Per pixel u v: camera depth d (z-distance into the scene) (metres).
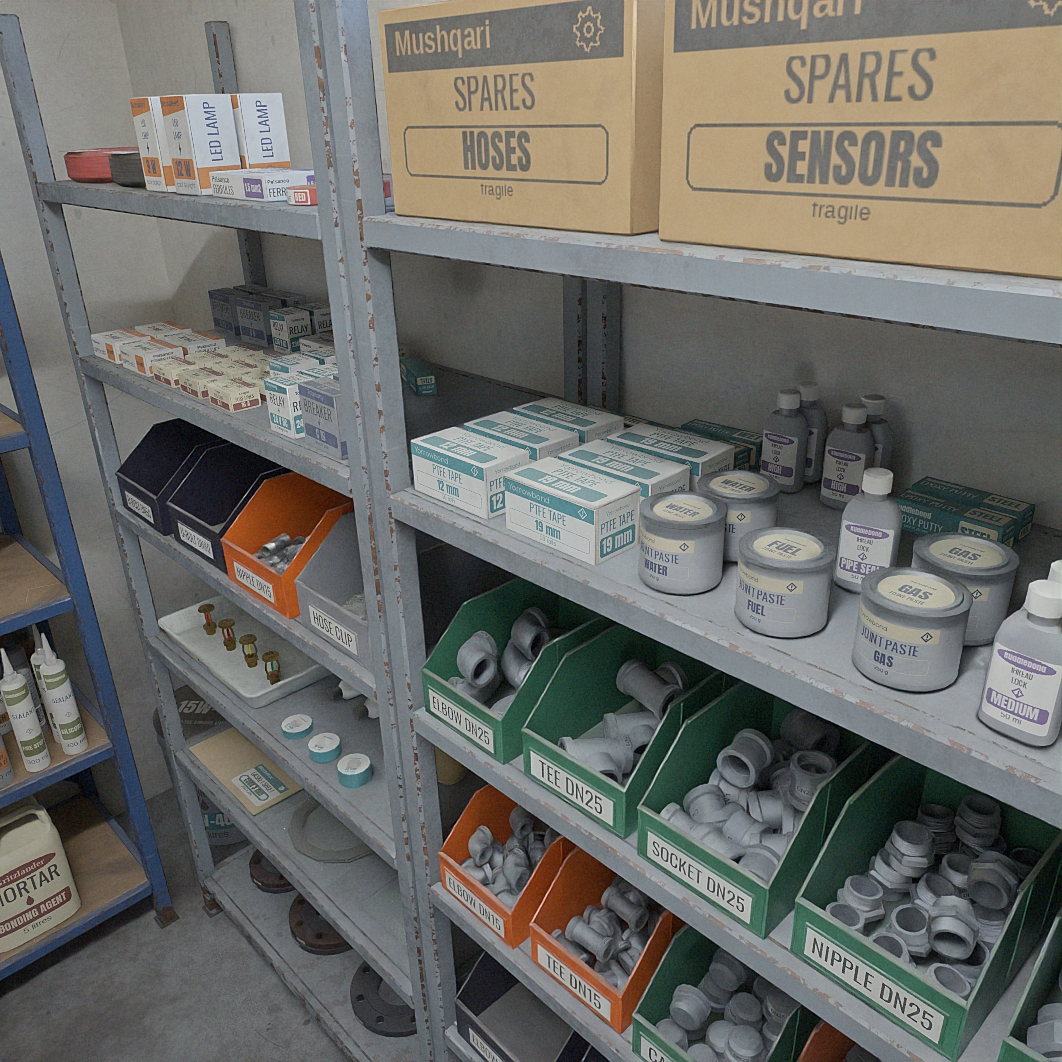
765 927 0.830
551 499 0.883
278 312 1.635
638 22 0.669
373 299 0.955
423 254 0.865
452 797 1.462
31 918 2.026
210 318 2.174
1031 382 0.902
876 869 0.865
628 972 1.135
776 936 0.842
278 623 1.390
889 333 0.990
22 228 2.025
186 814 2.138
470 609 1.167
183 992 2.073
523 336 1.409
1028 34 0.490
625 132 0.702
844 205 0.590
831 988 0.791
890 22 0.537
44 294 2.093
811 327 1.055
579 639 1.097
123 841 2.317
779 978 0.819
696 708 0.986
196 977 2.108
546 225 0.786
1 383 2.084
